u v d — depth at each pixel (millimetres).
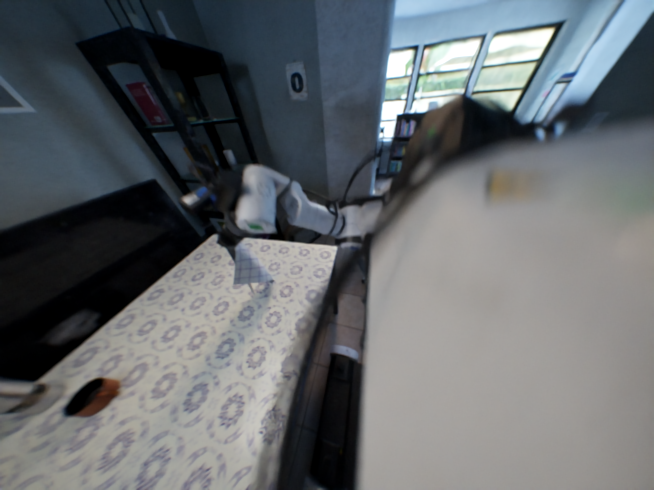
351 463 723
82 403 466
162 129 998
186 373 514
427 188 94
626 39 932
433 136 101
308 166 1877
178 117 907
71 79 806
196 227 1475
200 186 1468
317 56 1274
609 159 67
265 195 287
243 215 265
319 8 1073
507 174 76
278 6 1160
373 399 53
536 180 67
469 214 62
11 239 571
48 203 785
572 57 2165
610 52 993
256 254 919
